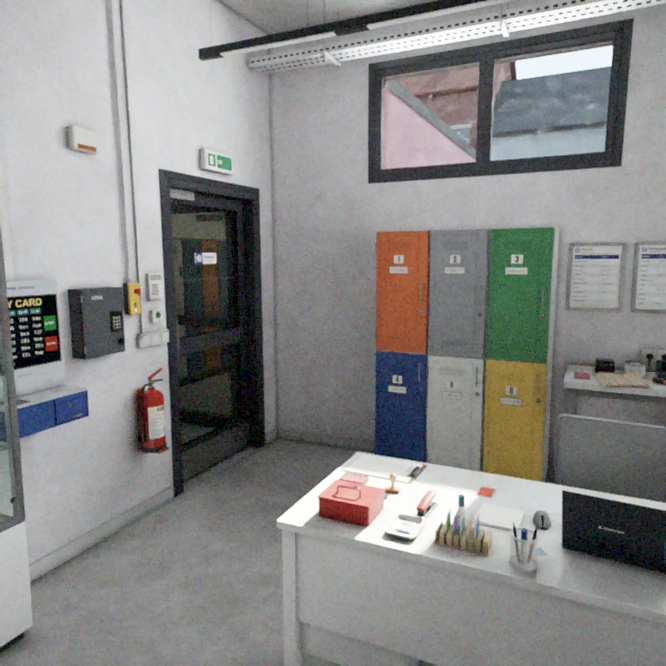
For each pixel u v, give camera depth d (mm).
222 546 3192
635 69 3550
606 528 1670
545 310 3503
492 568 1659
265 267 4742
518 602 1658
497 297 3617
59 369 2874
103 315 3074
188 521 3493
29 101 2729
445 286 3753
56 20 2843
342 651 1978
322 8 4117
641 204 3626
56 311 2836
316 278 4700
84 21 2991
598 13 3443
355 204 4464
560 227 3844
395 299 3917
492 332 3660
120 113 3198
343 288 4605
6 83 2624
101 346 3073
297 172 4648
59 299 2930
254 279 4597
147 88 3415
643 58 3525
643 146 3582
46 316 2786
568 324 3902
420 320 3859
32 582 2872
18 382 2675
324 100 4463
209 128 3968
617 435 2320
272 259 4838
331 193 4541
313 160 4572
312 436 4910
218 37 4011
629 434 2298
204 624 2529
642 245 3647
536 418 3612
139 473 3527
